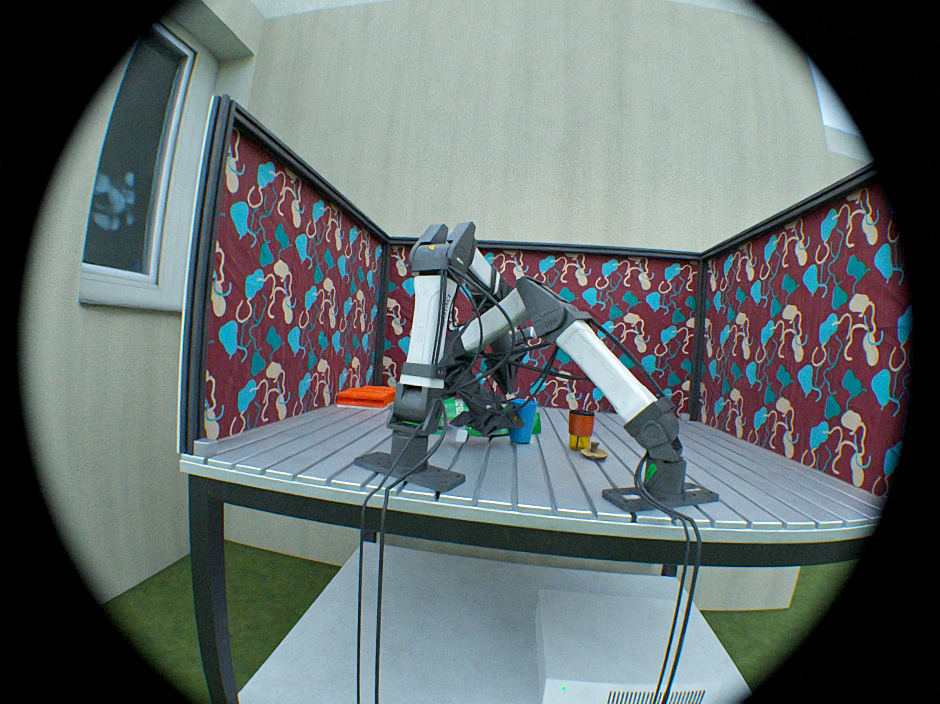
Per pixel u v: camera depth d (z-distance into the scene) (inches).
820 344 32.02
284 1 71.32
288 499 24.48
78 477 44.35
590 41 62.93
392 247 63.50
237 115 26.22
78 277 43.69
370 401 48.52
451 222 66.23
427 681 34.83
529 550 22.54
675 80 60.96
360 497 23.44
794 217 35.65
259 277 32.92
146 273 64.51
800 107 57.74
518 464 30.08
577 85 63.29
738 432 44.88
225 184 27.57
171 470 61.62
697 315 56.54
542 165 64.13
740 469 31.49
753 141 59.19
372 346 61.49
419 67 67.13
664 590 52.06
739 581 59.29
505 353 33.60
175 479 62.50
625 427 24.58
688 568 60.59
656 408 23.50
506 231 64.94
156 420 58.37
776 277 39.33
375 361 62.62
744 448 39.95
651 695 30.12
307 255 40.46
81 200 42.39
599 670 32.34
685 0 60.38
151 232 64.44
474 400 33.75
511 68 64.84
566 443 38.10
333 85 69.43
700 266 56.36
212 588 25.54
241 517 71.81
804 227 34.62
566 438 40.31
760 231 40.88
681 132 60.92
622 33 62.13
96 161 43.46
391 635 41.01
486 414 33.85
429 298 26.55
